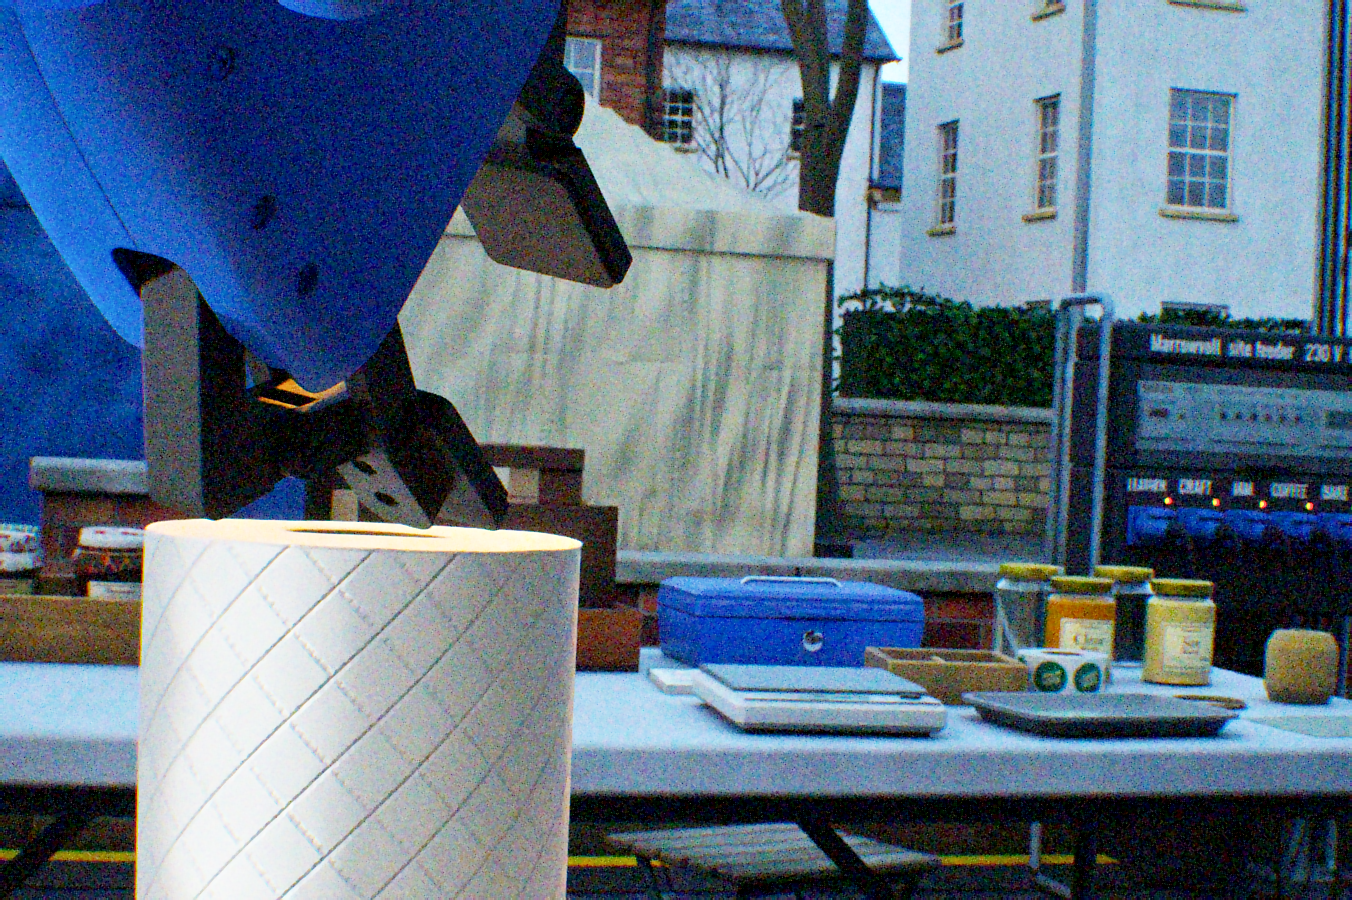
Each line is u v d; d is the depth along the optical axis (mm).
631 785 2006
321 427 436
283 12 372
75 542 5106
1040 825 5517
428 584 594
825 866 3119
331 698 590
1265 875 5422
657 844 3223
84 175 380
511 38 438
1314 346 5357
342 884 590
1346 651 5695
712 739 2045
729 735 2074
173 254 390
